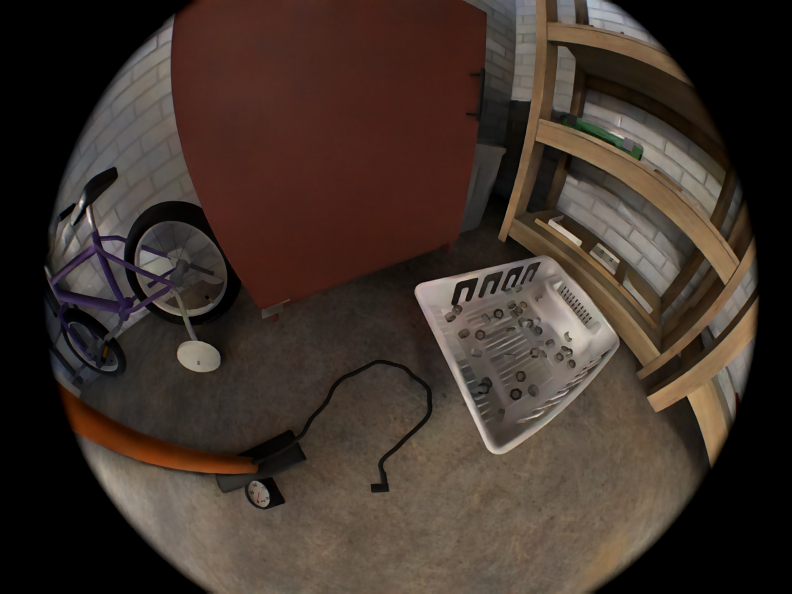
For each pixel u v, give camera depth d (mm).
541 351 391
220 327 448
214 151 166
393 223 450
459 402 353
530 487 209
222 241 264
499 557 107
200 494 126
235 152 189
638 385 285
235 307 503
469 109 315
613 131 338
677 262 274
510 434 249
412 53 188
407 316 498
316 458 269
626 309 349
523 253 697
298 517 175
